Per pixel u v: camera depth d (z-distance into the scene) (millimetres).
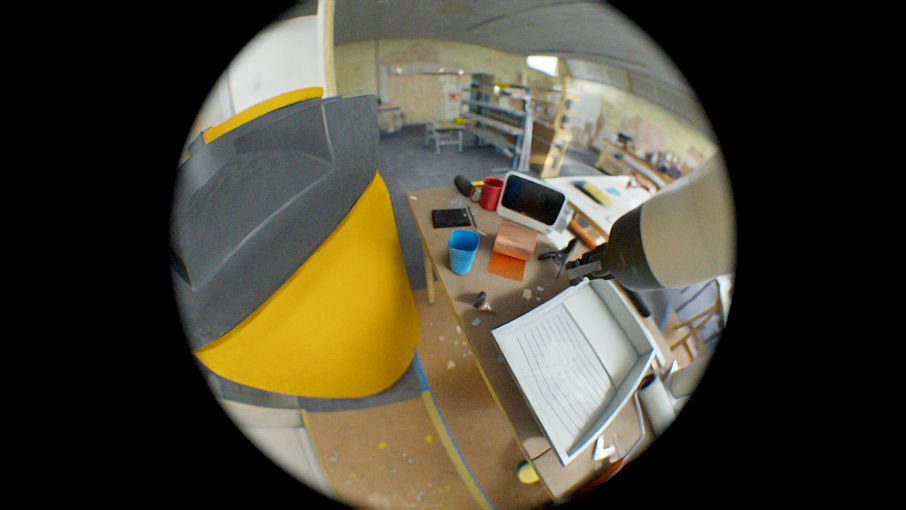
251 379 141
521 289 424
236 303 111
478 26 2459
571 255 511
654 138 3424
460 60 4362
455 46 3915
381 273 430
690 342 652
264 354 162
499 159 3246
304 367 237
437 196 693
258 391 490
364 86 4019
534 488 295
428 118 5642
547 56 3666
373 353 465
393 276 524
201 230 71
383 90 4367
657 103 2573
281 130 151
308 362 242
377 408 694
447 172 2655
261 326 159
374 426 610
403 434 603
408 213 1901
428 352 977
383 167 2760
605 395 195
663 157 1984
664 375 185
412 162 2910
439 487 359
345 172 240
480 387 834
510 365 243
